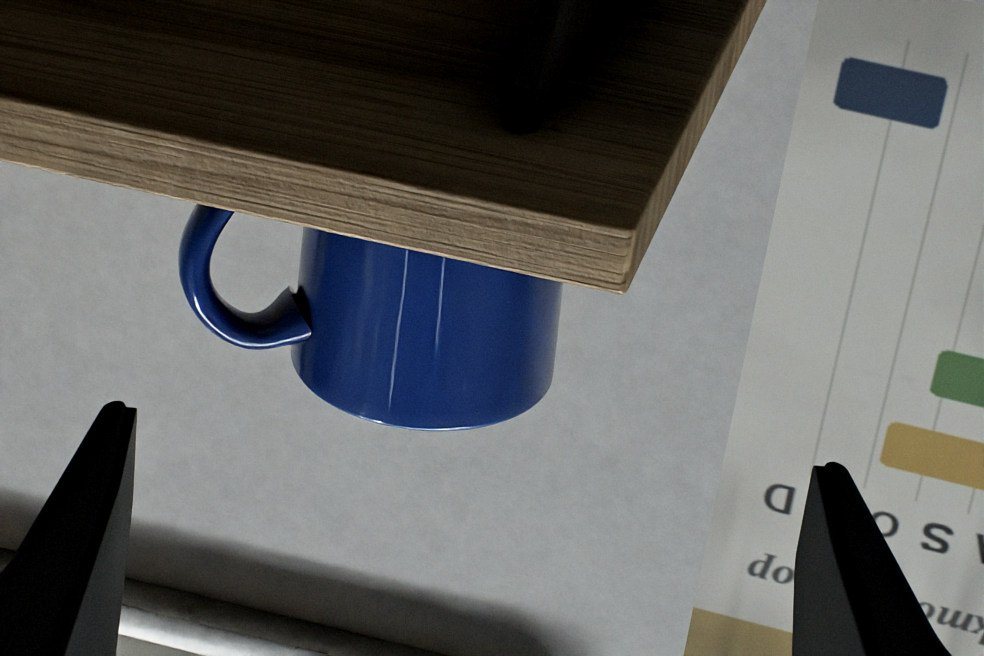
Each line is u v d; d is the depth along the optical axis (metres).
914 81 0.841
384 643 0.992
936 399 0.890
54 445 0.993
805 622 0.245
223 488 0.982
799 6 0.840
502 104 0.707
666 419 0.921
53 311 0.966
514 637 0.979
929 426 0.895
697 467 0.926
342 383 0.782
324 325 0.780
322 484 0.970
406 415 0.778
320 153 0.671
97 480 0.232
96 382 0.975
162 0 0.744
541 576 0.964
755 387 0.906
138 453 0.985
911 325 0.880
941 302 0.873
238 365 0.956
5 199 0.949
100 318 0.962
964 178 0.852
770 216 0.876
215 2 0.747
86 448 0.236
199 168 0.677
